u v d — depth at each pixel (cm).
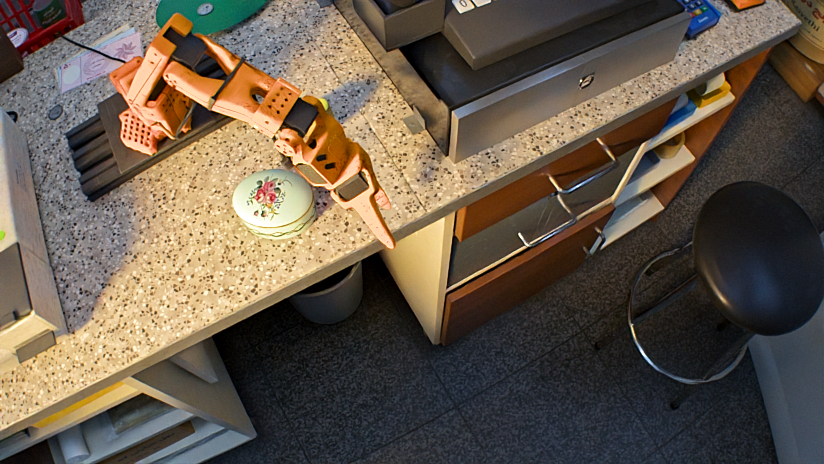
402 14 64.4
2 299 58.7
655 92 81.1
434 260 101.6
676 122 110.0
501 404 149.1
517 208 90.1
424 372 153.7
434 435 146.1
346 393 151.7
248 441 146.2
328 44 86.4
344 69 84.0
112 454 101.2
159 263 71.4
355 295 151.9
